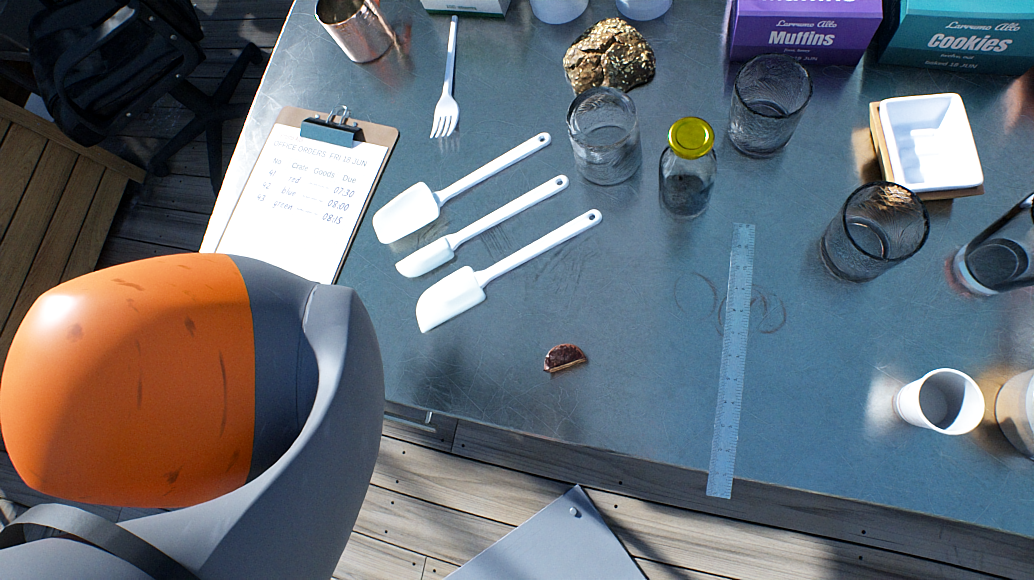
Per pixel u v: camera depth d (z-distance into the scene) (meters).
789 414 0.557
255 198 0.775
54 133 1.692
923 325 0.549
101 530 0.140
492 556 1.385
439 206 0.700
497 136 0.717
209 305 0.228
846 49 0.614
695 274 0.617
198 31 1.419
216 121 1.892
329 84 0.807
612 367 0.610
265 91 0.834
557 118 0.705
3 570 0.130
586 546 1.344
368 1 0.723
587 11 0.741
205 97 1.838
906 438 0.526
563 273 0.650
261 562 0.168
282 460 0.198
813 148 0.624
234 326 0.232
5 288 1.640
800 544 1.250
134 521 0.159
